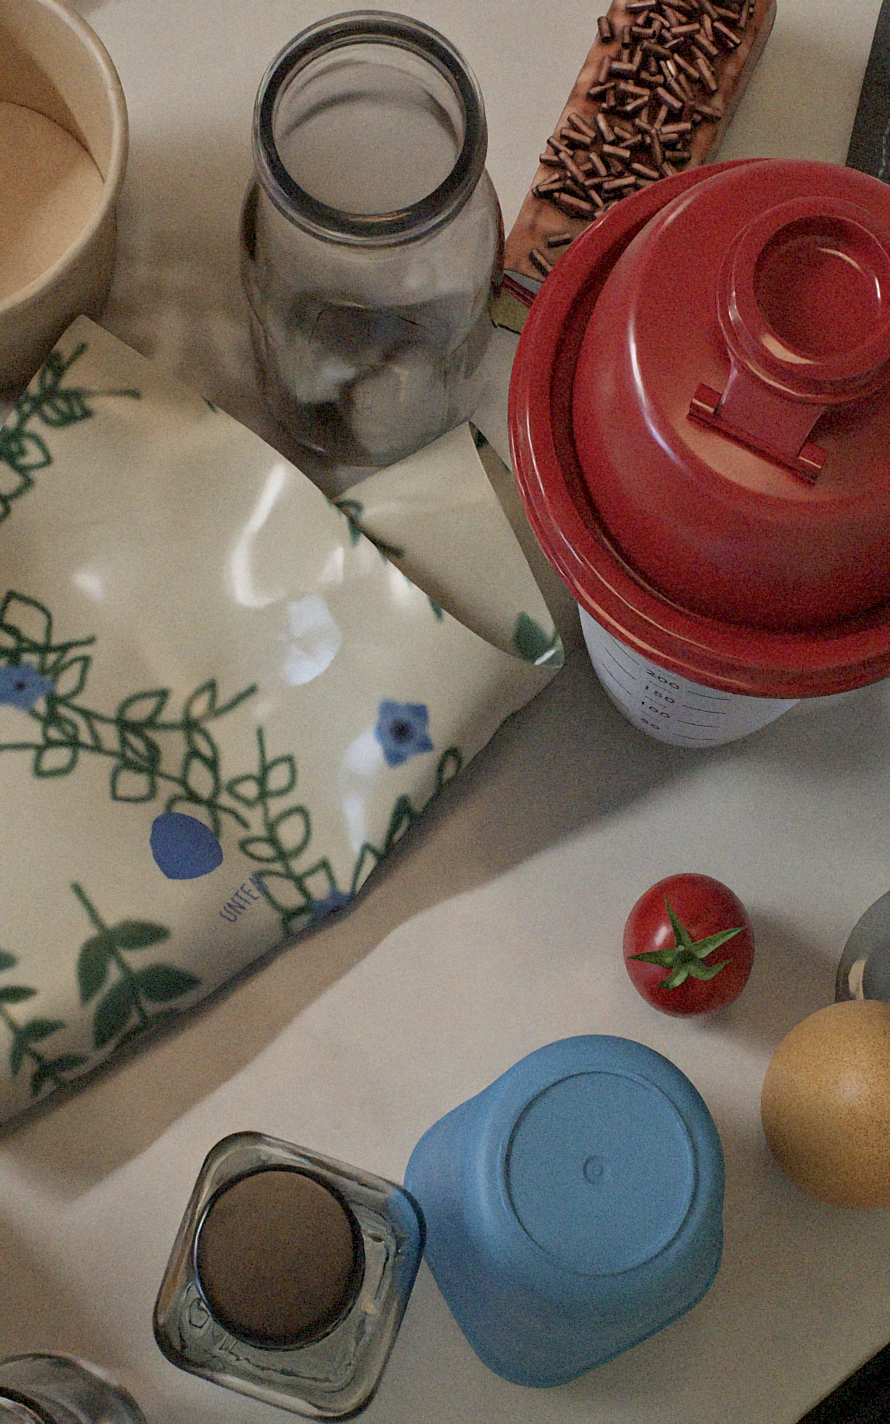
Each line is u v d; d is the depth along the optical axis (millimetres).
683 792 608
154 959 572
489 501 591
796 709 613
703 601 466
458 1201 501
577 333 486
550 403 480
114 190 581
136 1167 583
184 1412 570
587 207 601
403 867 602
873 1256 581
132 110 650
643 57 612
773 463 436
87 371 606
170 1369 572
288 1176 438
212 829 589
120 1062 589
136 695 600
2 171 636
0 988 564
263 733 599
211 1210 436
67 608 609
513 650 593
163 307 636
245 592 601
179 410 607
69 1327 574
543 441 471
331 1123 587
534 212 605
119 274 638
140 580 608
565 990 596
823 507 435
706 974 567
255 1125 586
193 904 576
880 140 648
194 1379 572
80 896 572
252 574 601
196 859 580
